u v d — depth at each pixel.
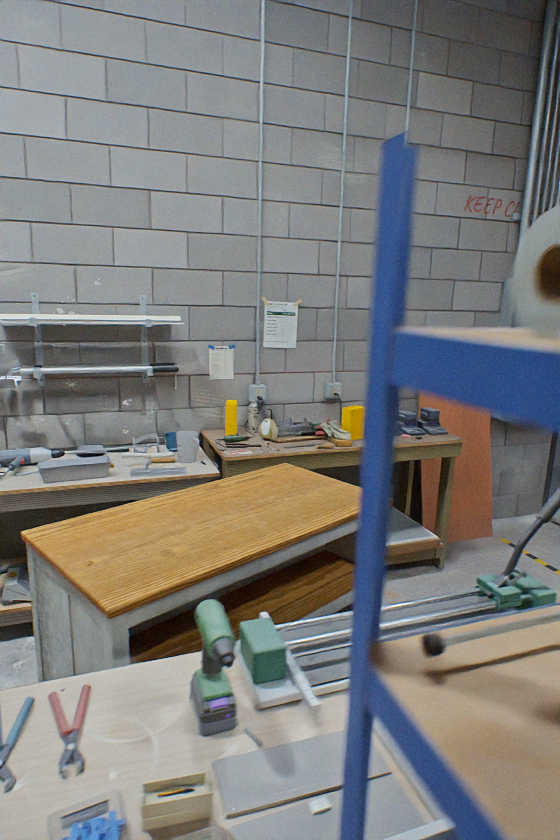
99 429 3.153
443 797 0.473
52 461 2.643
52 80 2.697
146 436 3.046
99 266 2.967
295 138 3.154
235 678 1.210
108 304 3.026
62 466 2.565
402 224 0.528
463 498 3.935
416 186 3.475
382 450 0.537
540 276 0.466
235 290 3.237
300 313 3.405
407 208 0.526
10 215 2.765
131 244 2.988
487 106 3.516
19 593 2.645
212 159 3.029
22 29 2.610
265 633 1.195
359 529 0.590
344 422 3.167
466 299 3.791
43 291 2.894
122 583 1.512
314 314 3.438
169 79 2.868
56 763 0.980
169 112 2.904
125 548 1.720
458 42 3.354
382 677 0.574
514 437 4.220
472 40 3.381
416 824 0.875
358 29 3.136
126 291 3.033
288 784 0.941
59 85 2.711
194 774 0.939
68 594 1.615
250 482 2.360
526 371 0.358
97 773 0.962
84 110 2.771
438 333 0.483
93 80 2.755
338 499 2.187
